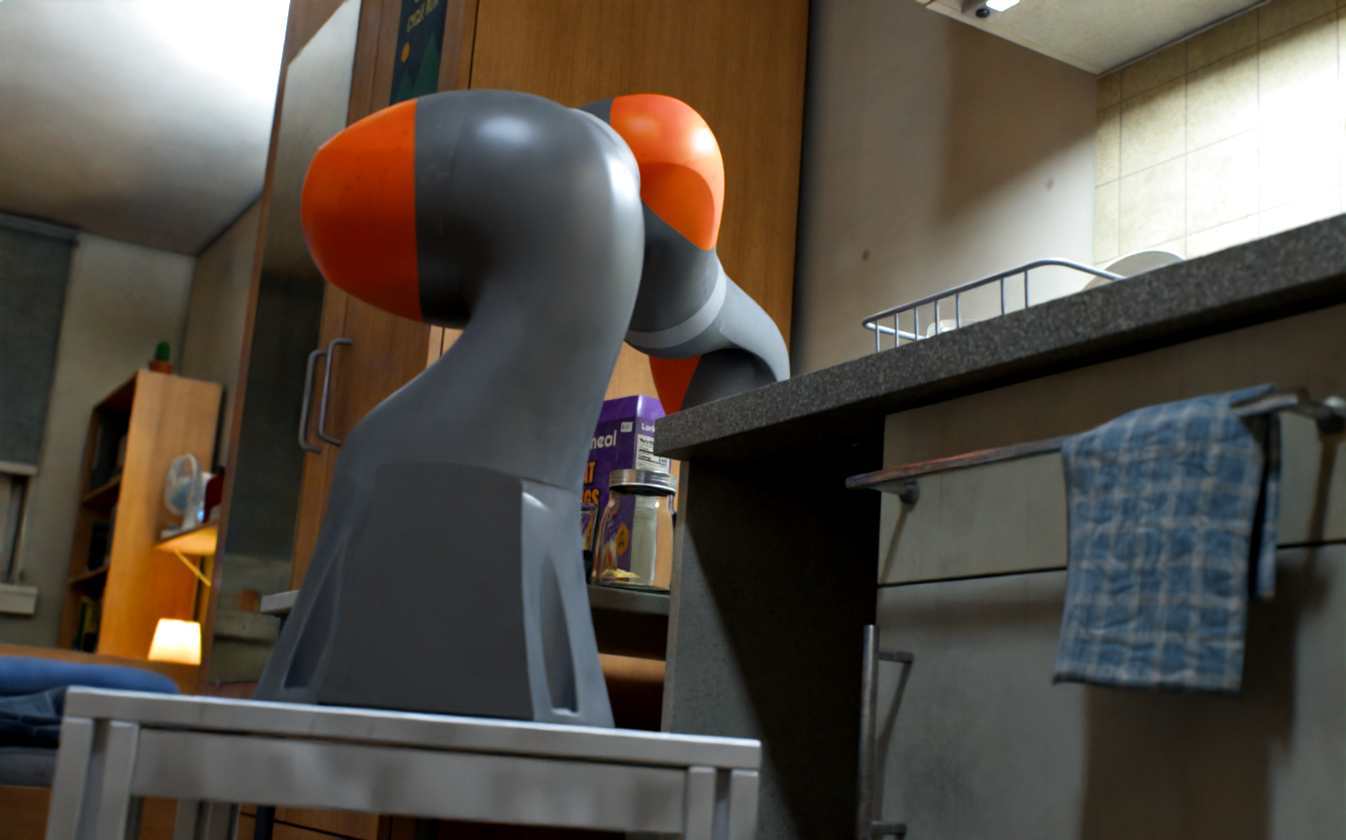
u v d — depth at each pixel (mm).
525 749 849
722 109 2411
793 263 2440
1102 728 1012
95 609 5743
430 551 919
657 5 2375
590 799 849
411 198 1027
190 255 6408
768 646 1546
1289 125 1668
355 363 2365
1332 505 891
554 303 1015
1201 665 875
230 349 5645
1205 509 891
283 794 834
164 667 4843
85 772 826
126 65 4618
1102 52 1878
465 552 921
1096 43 1857
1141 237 1828
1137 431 943
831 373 1288
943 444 1198
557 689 984
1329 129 1622
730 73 2429
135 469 5366
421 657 907
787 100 2480
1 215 6063
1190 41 1812
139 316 6281
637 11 2354
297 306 2684
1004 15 1807
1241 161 1717
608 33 2322
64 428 6072
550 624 991
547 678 984
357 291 1077
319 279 2595
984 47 2158
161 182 5581
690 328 1638
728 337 1691
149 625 5317
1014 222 2042
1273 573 870
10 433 5931
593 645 1025
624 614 1541
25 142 5297
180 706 836
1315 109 1642
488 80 2205
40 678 4263
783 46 2491
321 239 1063
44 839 2741
